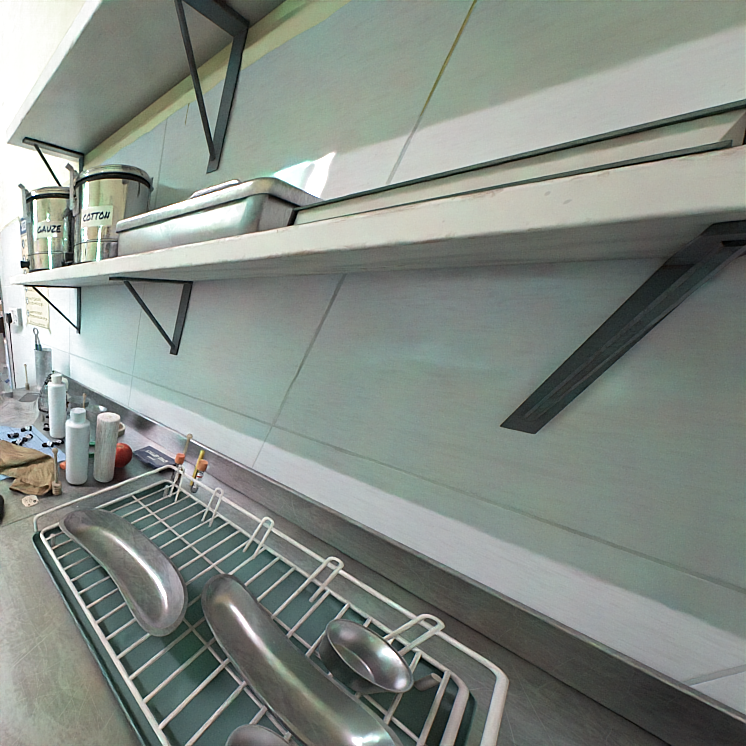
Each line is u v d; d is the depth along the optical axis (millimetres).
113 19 369
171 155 514
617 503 243
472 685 279
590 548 258
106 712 257
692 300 201
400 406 341
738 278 188
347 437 394
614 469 240
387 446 361
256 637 281
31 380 1556
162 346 652
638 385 223
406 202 175
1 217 1347
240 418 528
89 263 462
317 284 380
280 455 481
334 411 400
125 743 239
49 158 870
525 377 265
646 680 244
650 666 248
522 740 244
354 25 299
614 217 122
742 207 104
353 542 408
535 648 291
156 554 345
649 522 233
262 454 508
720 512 210
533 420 264
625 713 256
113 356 829
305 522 459
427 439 329
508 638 305
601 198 123
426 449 332
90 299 857
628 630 253
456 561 334
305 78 340
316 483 443
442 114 267
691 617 228
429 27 262
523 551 291
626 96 203
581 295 234
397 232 175
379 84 295
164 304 615
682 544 224
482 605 315
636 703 251
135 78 468
